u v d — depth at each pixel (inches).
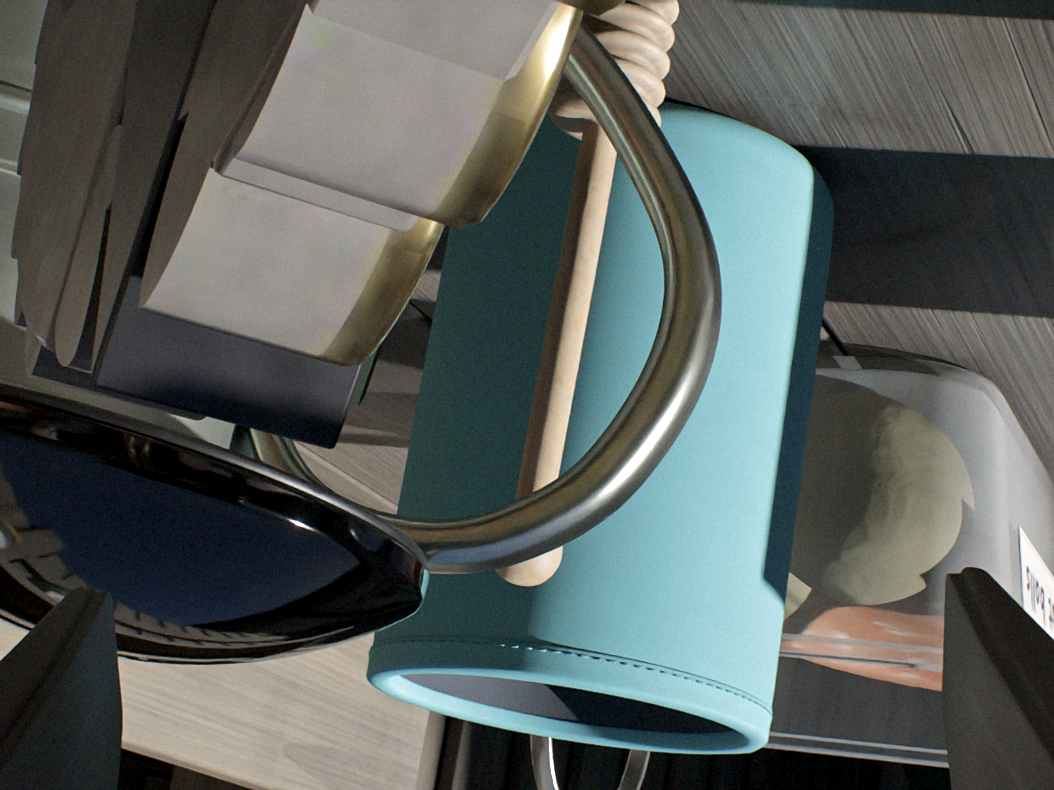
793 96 15.98
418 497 16.06
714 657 15.29
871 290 19.66
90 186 5.08
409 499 16.21
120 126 4.93
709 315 10.13
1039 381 21.38
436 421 16.17
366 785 35.18
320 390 4.48
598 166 14.36
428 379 16.57
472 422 15.80
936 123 16.03
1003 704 5.41
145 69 4.75
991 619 5.72
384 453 28.67
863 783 79.77
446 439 15.96
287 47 3.46
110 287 4.41
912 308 19.95
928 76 15.31
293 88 3.49
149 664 29.24
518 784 52.76
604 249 15.81
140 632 9.12
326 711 33.84
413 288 4.04
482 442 15.67
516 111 3.58
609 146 14.43
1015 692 5.33
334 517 8.73
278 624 9.14
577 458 15.34
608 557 15.12
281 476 8.59
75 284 4.92
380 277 3.99
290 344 4.13
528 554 10.07
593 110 10.69
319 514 8.67
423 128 3.57
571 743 56.93
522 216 16.18
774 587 15.97
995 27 14.45
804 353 16.48
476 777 50.77
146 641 9.22
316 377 4.47
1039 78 15.07
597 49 10.64
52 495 8.42
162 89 4.46
